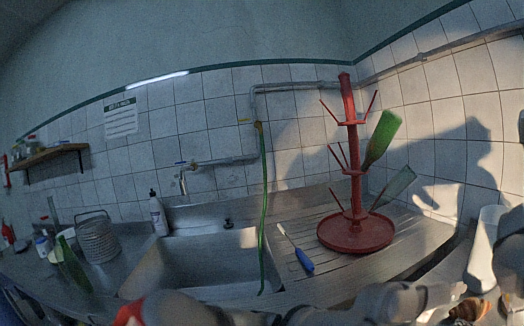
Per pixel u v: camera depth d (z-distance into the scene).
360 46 0.797
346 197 0.968
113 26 0.708
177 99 0.824
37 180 0.719
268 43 0.849
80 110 0.743
